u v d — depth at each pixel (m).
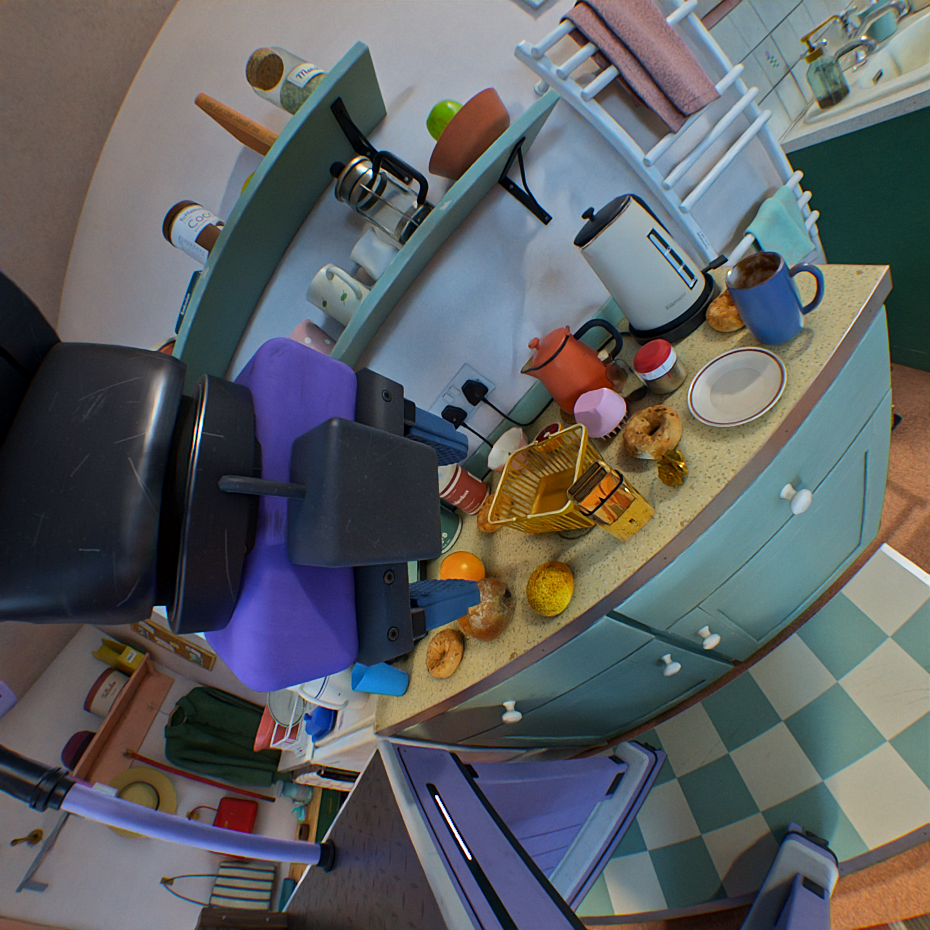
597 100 0.411
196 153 0.364
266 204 0.353
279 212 0.396
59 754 0.518
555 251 0.569
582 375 0.507
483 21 0.316
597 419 0.445
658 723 0.728
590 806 0.534
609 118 0.383
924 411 0.456
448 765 0.361
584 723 0.607
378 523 0.064
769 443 0.250
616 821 0.491
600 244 0.389
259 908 0.548
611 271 0.419
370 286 0.514
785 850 0.220
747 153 0.450
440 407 0.692
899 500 0.466
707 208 0.526
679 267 0.380
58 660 0.764
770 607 0.474
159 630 1.017
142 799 0.610
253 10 0.236
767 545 0.336
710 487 0.284
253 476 0.059
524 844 0.430
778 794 0.359
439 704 0.419
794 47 0.279
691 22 0.263
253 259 0.427
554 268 0.586
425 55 0.348
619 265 0.403
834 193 0.404
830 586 0.551
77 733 0.589
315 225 0.493
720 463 0.287
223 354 0.537
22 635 0.543
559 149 0.466
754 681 0.589
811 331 0.240
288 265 0.520
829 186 0.401
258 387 0.068
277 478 0.065
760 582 0.402
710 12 0.269
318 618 0.065
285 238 0.470
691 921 0.267
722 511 0.284
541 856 0.444
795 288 0.224
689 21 0.263
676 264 0.378
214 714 1.201
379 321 0.541
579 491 0.310
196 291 0.358
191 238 0.328
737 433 0.284
